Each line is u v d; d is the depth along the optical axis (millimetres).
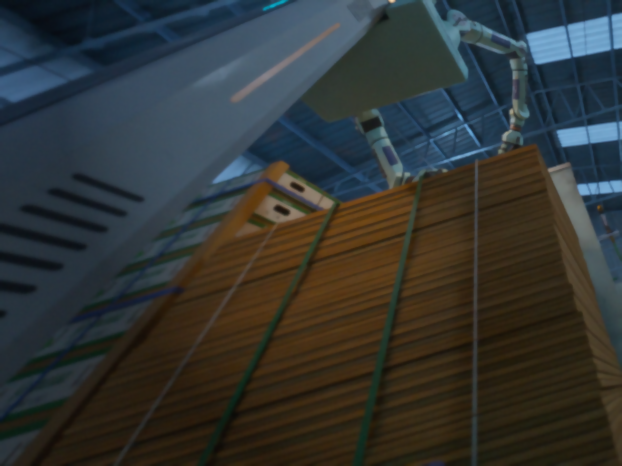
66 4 3196
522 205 661
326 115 798
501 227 625
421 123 6108
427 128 6219
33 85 3044
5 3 3025
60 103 194
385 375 460
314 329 550
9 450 530
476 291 520
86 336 695
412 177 1006
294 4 414
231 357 547
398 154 6045
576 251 881
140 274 820
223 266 749
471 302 516
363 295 578
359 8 545
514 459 351
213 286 705
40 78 3098
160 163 201
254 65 296
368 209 779
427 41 711
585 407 372
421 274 580
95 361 634
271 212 1045
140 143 195
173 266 816
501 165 776
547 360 423
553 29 5686
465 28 930
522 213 640
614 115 7472
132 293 772
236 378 516
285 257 717
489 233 625
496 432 375
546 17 5507
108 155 179
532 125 7571
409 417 413
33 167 153
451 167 7221
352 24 503
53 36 3298
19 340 135
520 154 796
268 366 517
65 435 515
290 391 475
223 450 441
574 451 345
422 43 712
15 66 2921
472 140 7009
